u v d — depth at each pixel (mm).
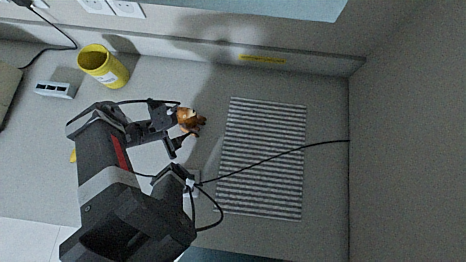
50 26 634
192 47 640
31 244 1392
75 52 726
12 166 628
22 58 721
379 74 532
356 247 538
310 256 561
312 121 656
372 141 527
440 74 360
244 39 597
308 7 112
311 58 615
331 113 663
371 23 483
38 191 609
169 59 716
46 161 631
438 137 349
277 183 606
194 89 687
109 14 557
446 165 330
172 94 683
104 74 603
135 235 235
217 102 675
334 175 614
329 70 664
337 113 662
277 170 615
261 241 571
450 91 338
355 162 593
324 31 526
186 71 704
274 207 590
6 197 606
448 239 312
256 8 117
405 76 441
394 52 486
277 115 658
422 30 411
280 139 639
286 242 570
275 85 688
